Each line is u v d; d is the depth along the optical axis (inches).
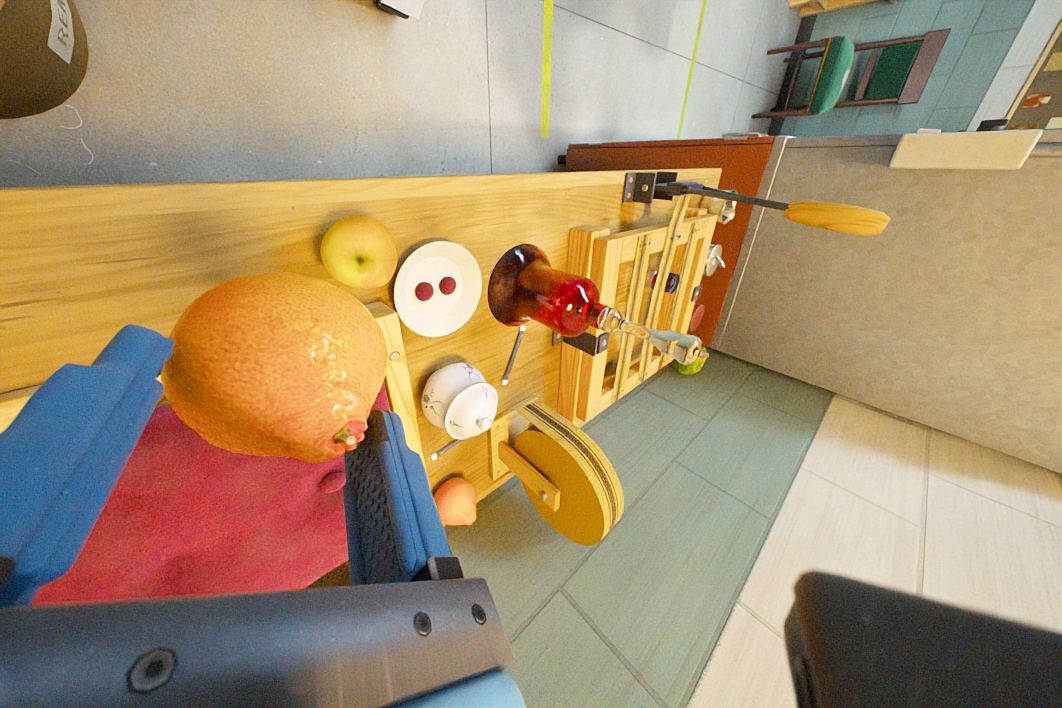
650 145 46.81
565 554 23.99
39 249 8.96
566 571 23.00
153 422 10.13
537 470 23.40
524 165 56.24
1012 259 28.06
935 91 93.83
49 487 2.18
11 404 9.12
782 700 17.54
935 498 28.10
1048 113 82.64
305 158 36.67
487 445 25.08
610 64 61.00
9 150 24.96
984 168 25.86
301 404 4.31
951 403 33.15
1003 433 31.29
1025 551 24.31
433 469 22.10
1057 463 29.55
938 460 31.68
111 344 3.31
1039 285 27.50
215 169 32.41
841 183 34.09
